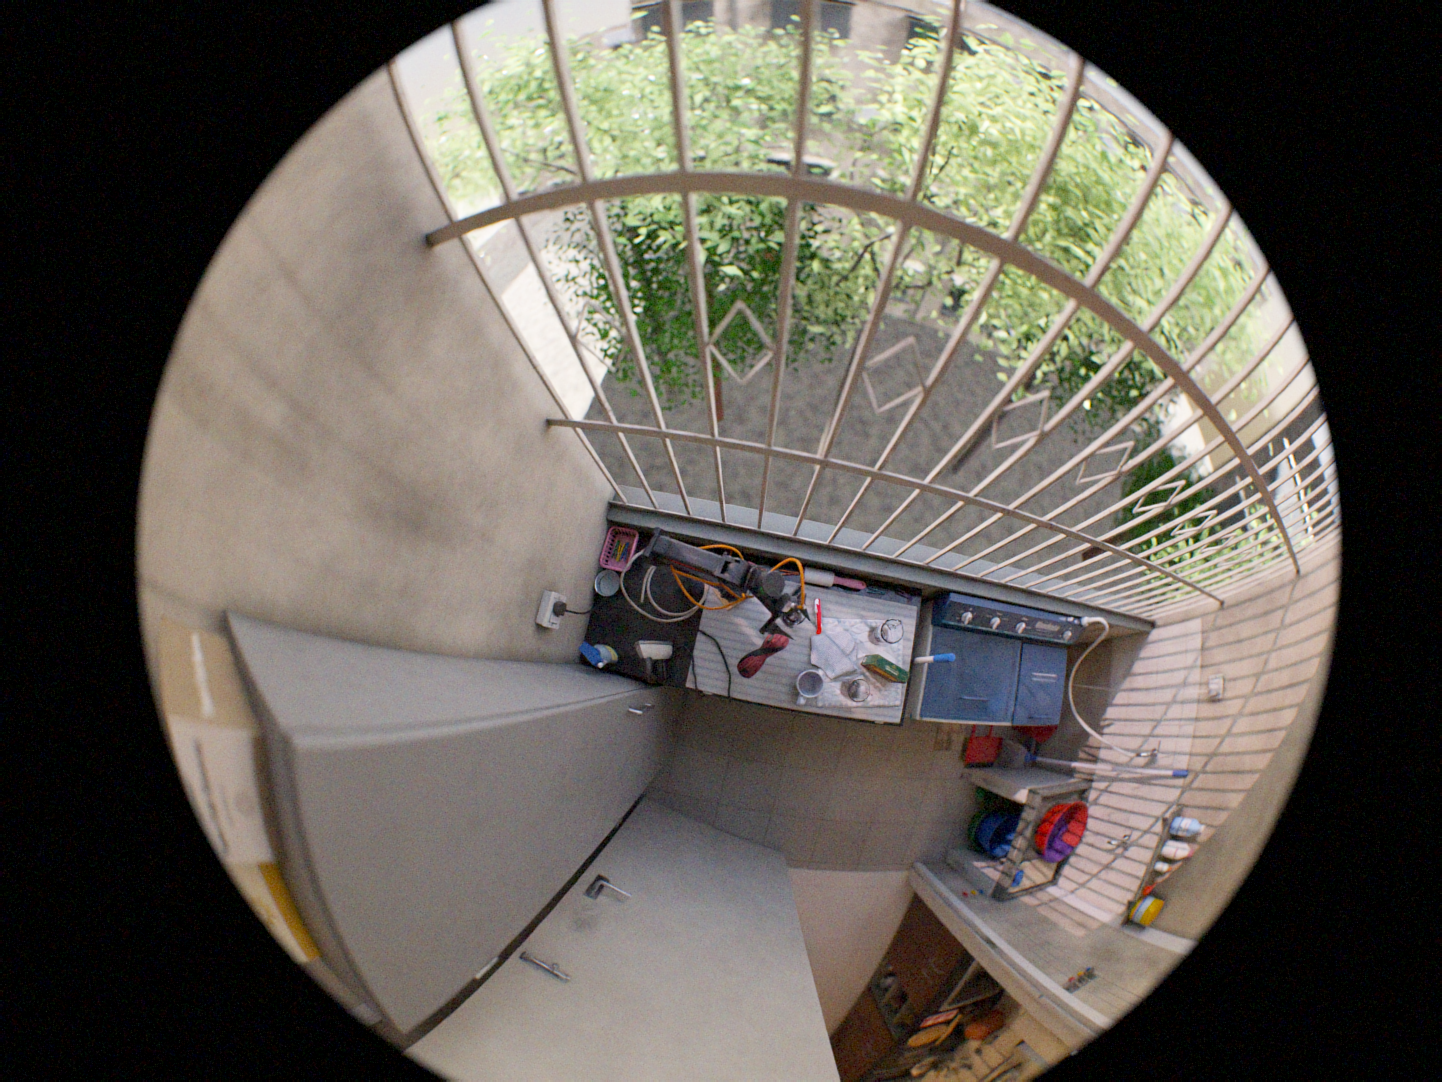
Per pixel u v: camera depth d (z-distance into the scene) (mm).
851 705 1156
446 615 566
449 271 353
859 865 1652
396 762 190
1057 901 804
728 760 1874
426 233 267
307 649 216
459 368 469
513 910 329
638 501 1271
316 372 205
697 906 966
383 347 301
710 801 1803
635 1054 218
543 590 928
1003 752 1763
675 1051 258
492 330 511
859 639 1219
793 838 1727
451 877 222
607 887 886
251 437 131
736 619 1245
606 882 853
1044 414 430
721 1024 389
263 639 149
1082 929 479
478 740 314
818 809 1778
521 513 771
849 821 1747
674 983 526
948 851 1634
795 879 1640
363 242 174
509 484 704
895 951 1280
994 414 475
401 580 445
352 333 238
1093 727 1327
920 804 1753
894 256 299
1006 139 934
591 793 684
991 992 608
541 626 941
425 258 294
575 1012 299
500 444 642
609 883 855
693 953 688
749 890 1189
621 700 832
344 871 87
